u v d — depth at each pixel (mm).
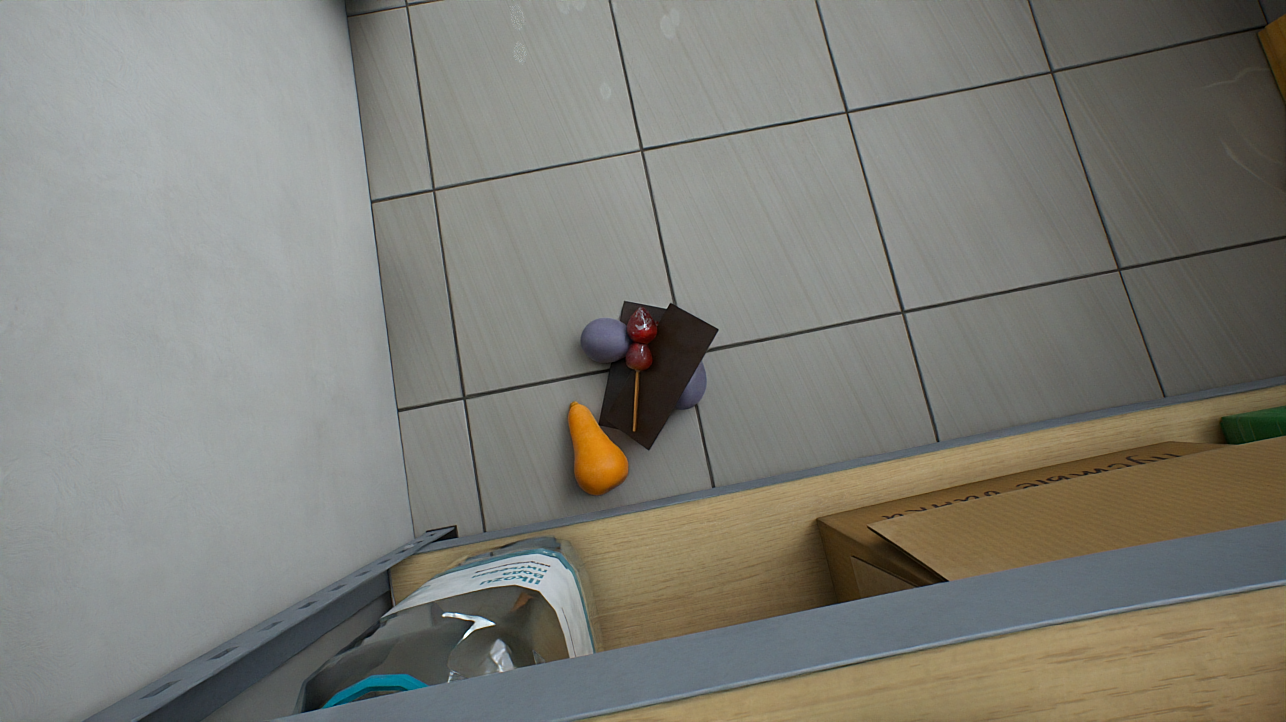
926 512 421
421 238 729
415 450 686
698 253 720
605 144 746
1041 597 196
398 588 547
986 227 720
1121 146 734
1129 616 181
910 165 735
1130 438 559
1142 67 751
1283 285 702
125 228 352
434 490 678
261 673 363
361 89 763
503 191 737
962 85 751
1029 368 691
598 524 554
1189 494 364
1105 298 703
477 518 672
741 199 731
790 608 539
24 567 264
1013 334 698
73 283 312
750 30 769
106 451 311
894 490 555
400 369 702
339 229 635
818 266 715
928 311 704
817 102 751
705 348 624
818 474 556
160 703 260
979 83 751
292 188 552
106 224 340
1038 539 341
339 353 581
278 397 466
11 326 278
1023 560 321
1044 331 698
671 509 555
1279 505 329
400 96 761
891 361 695
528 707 188
